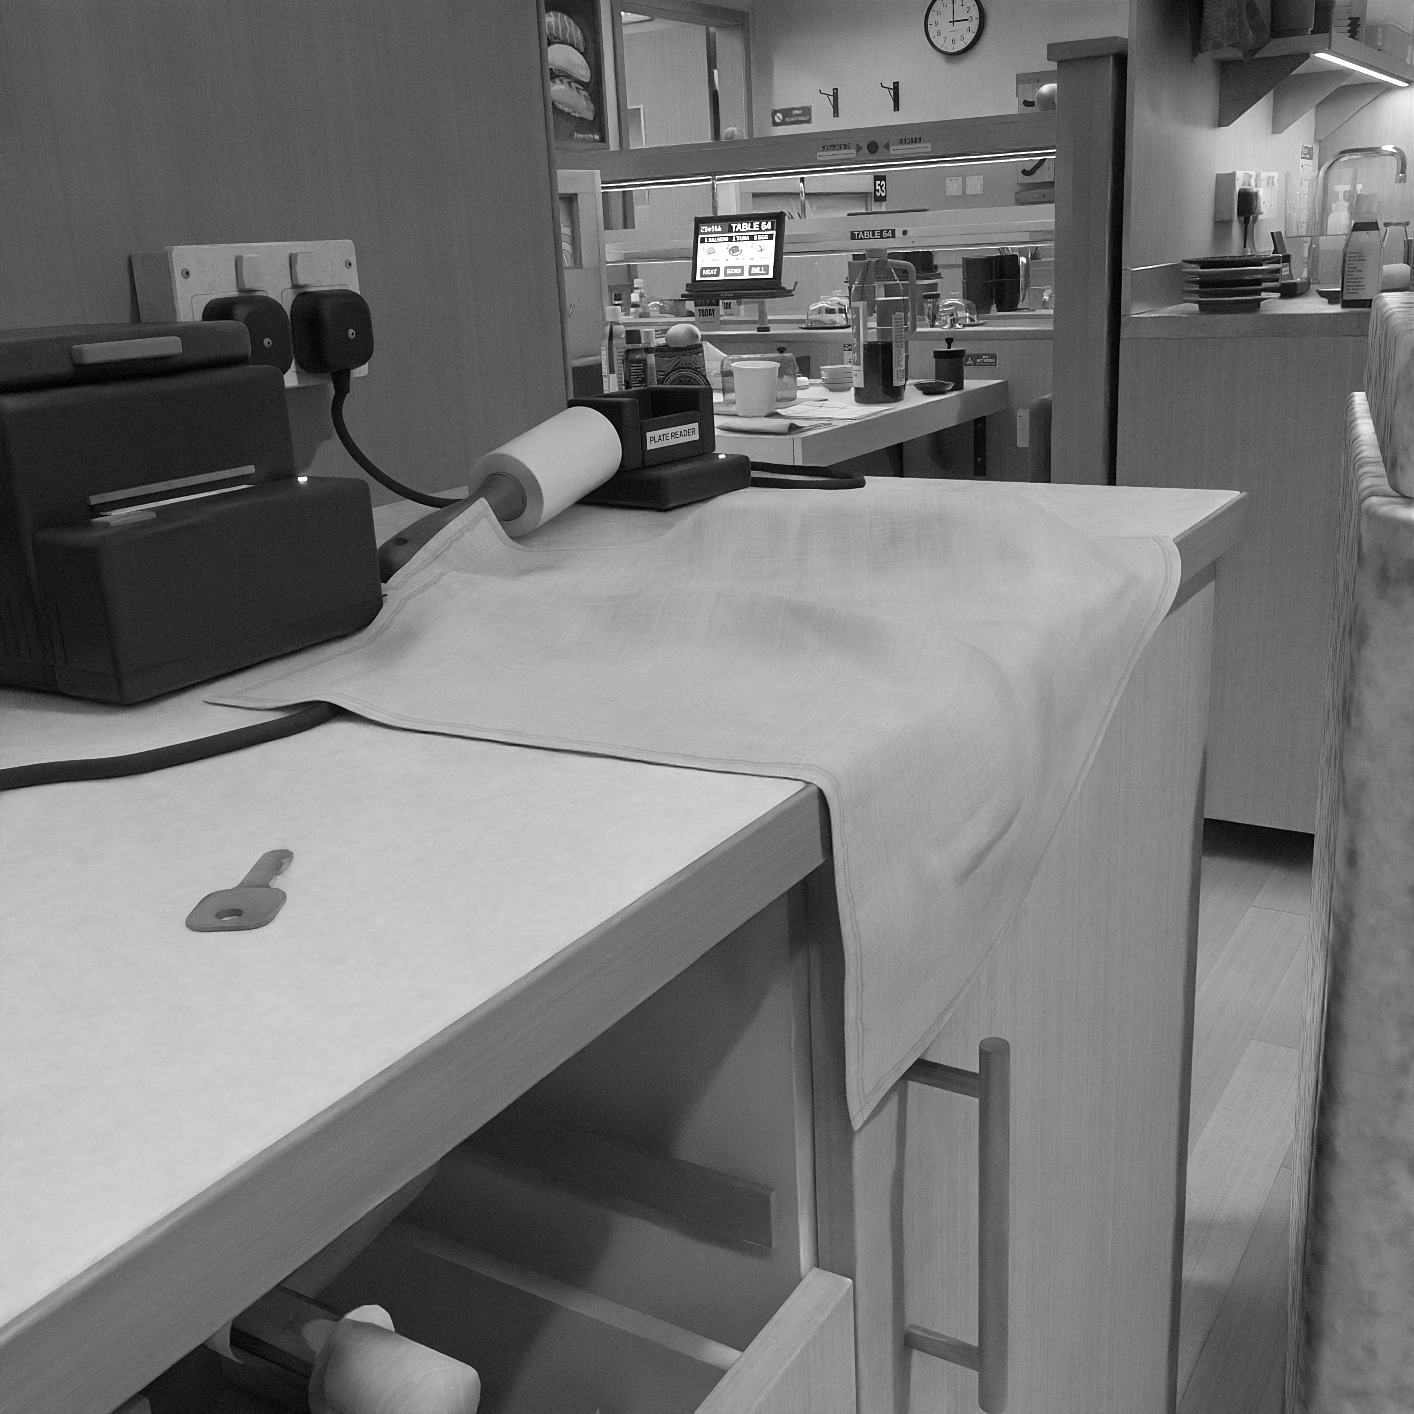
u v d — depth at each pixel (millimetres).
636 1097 612
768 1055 570
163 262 849
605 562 810
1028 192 7389
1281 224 3177
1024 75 7249
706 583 747
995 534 734
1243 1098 1870
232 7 908
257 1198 291
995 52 7307
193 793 494
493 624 661
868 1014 531
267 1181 292
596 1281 655
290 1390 754
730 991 571
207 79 899
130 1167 290
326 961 371
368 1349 335
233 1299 288
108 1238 269
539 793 478
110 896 416
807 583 738
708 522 774
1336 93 3306
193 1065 326
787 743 507
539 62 1152
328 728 556
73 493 603
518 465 877
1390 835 899
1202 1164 1745
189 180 896
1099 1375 932
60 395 595
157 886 421
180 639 600
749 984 565
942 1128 651
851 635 593
